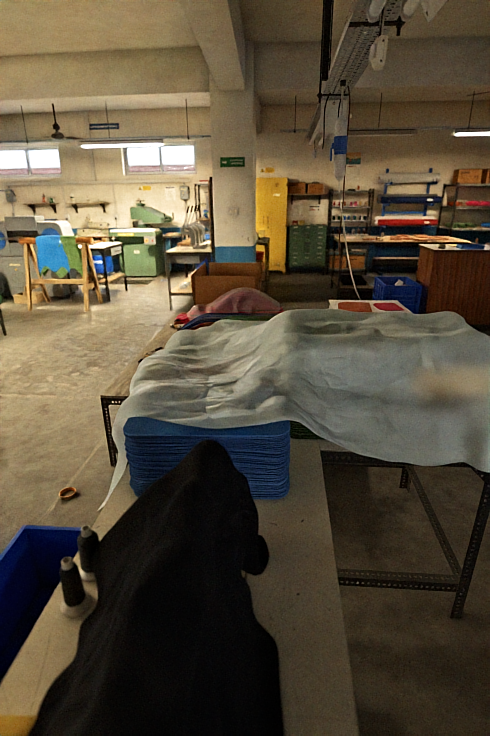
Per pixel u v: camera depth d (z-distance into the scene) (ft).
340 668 2.180
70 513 6.922
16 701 2.043
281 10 12.599
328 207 27.411
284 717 1.973
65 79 16.313
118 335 15.966
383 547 6.183
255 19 13.227
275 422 3.368
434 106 24.897
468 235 27.408
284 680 2.128
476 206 24.670
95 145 19.989
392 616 5.156
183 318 8.442
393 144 25.835
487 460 4.032
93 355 13.946
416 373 4.072
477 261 14.975
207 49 11.219
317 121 8.151
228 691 1.927
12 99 16.740
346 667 2.184
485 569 5.787
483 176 24.887
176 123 26.436
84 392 11.275
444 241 19.506
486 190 26.330
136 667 1.450
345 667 2.184
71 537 5.160
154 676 1.452
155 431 3.253
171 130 26.609
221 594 2.194
